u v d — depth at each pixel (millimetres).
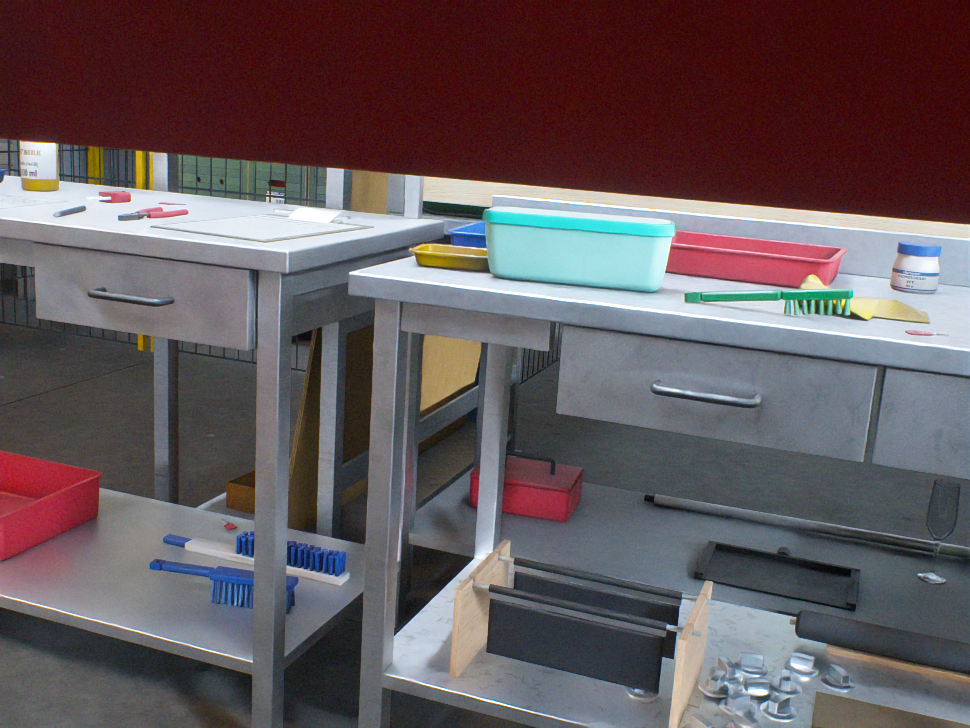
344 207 2330
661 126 202
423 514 2547
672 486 3460
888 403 1380
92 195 2229
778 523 2600
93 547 2254
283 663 1864
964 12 181
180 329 1742
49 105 250
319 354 2506
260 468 1761
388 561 1713
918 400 1366
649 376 1483
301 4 223
